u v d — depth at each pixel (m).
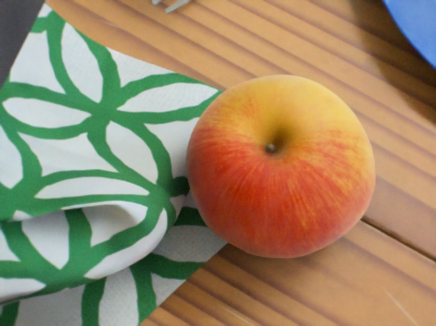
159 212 0.442
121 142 0.473
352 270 0.477
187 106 0.495
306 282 0.475
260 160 0.432
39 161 0.444
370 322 0.469
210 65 0.513
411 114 0.505
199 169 0.439
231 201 0.432
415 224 0.485
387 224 0.485
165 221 0.445
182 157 0.476
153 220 0.434
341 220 0.440
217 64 0.513
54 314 0.467
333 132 0.432
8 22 0.231
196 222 0.483
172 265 0.475
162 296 0.471
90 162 0.454
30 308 0.468
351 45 0.518
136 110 0.491
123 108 0.492
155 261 0.476
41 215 0.431
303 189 0.425
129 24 0.521
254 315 0.469
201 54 0.515
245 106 0.437
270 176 0.427
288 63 0.514
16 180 0.429
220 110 0.441
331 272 0.477
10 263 0.419
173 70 0.512
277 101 0.436
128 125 0.483
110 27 0.520
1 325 0.465
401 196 0.490
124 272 0.474
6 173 0.431
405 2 0.508
